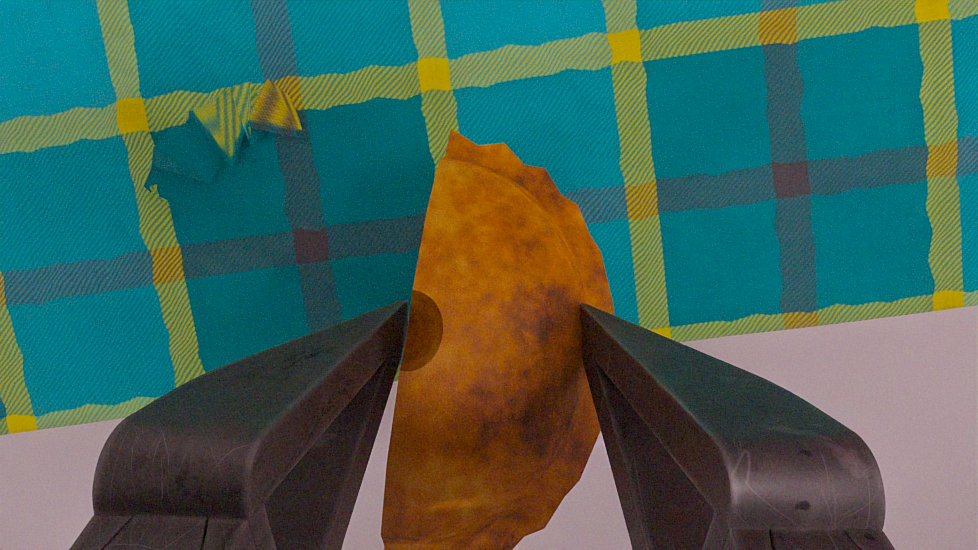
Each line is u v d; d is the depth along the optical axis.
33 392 0.263
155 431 0.071
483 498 0.127
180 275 0.257
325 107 0.247
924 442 0.264
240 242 0.255
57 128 0.249
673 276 0.255
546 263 0.137
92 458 0.268
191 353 0.261
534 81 0.246
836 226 0.252
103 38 0.243
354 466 0.110
